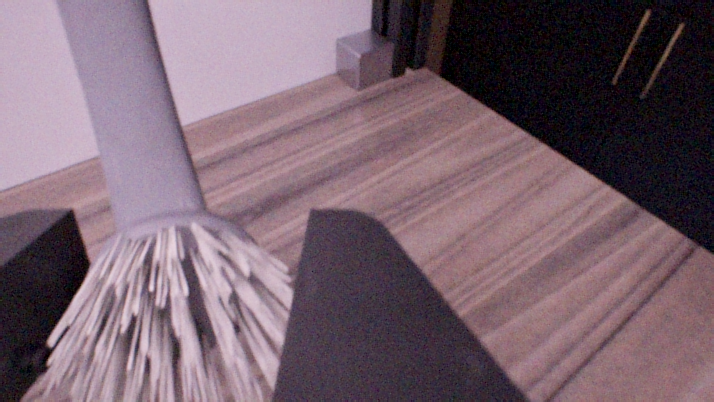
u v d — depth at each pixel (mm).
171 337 107
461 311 242
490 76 1495
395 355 58
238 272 98
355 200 300
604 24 1111
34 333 84
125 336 102
